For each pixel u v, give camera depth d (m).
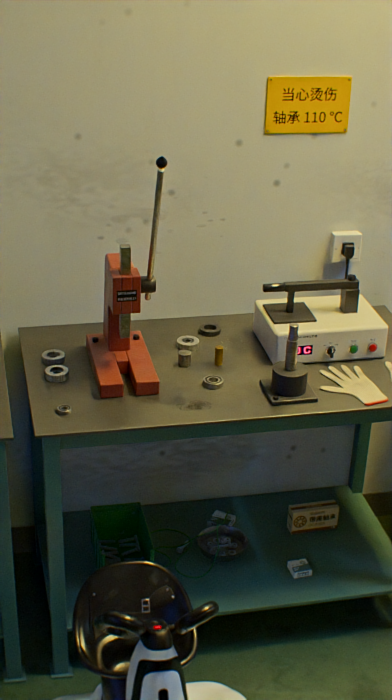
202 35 2.770
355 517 3.337
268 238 3.078
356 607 3.204
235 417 2.624
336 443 3.459
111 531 3.190
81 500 3.357
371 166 3.040
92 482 3.334
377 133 2.997
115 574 2.611
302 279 3.161
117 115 2.823
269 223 3.057
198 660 2.984
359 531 3.272
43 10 2.656
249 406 2.673
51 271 2.988
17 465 3.251
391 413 2.734
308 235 3.099
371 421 2.733
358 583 3.047
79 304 3.051
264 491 3.487
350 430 3.447
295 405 2.684
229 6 2.748
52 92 2.759
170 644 2.154
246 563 3.119
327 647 3.043
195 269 3.076
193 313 3.138
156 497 3.410
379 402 2.703
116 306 2.645
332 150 2.993
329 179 3.032
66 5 2.663
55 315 3.051
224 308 3.152
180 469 3.379
